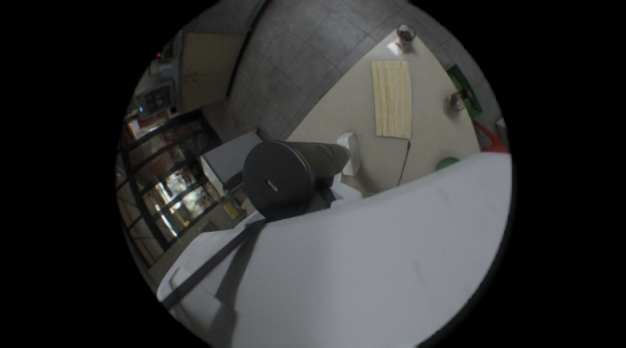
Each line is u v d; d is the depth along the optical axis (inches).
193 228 60.51
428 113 11.37
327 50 32.87
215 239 2.46
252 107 62.34
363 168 20.12
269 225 2.01
